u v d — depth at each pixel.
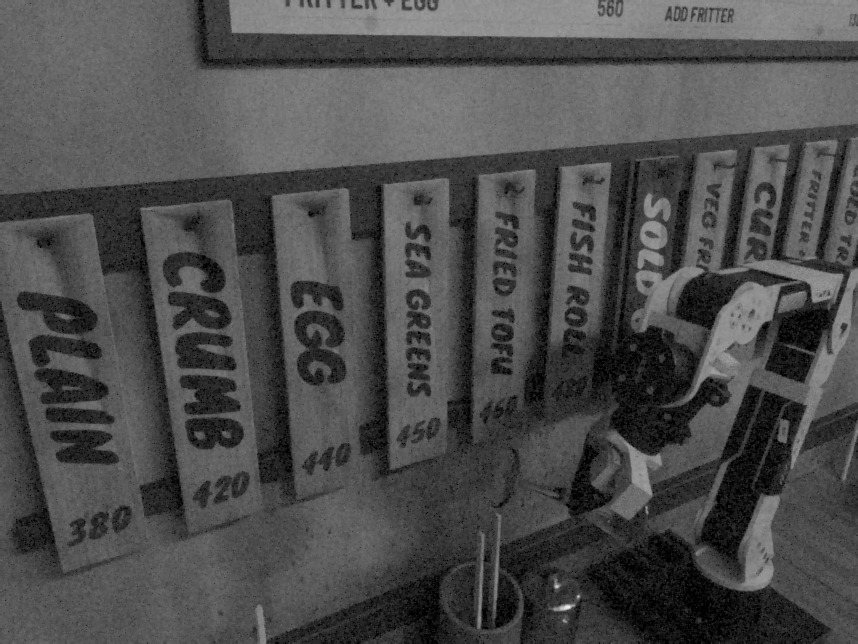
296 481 0.683
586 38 0.704
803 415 0.787
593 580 0.996
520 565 0.924
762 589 0.839
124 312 0.579
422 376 0.722
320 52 0.576
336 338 0.657
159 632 0.700
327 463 0.695
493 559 0.789
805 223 0.978
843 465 1.282
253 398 0.666
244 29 0.540
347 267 0.640
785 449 0.787
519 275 0.746
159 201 0.548
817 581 1.009
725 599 0.845
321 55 0.577
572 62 0.722
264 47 0.552
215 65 0.552
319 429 0.678
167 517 0.662
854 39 0.918
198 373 0.599
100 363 0.556
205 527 0.648
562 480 0.940
